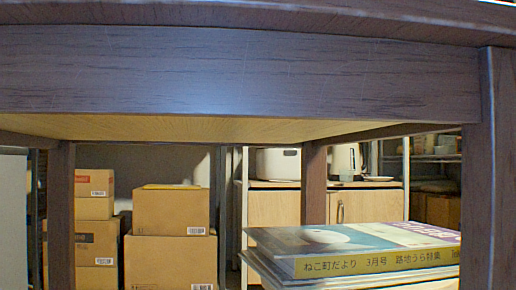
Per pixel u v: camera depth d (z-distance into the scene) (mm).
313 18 270
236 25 287
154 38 284
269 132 526
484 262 307
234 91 290
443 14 270
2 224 1462
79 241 1787
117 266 1827
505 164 305
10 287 1494
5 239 1479
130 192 2237
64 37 275
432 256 514
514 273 302
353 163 2073
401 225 675
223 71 290
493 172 303
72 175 806
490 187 305
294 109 295
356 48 305
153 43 284
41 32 273
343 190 1956
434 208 1896
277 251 483
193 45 288
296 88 296
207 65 288
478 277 312
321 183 854
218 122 399
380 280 479
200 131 519
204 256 1845
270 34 296
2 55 268
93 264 1791
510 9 279
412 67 311
